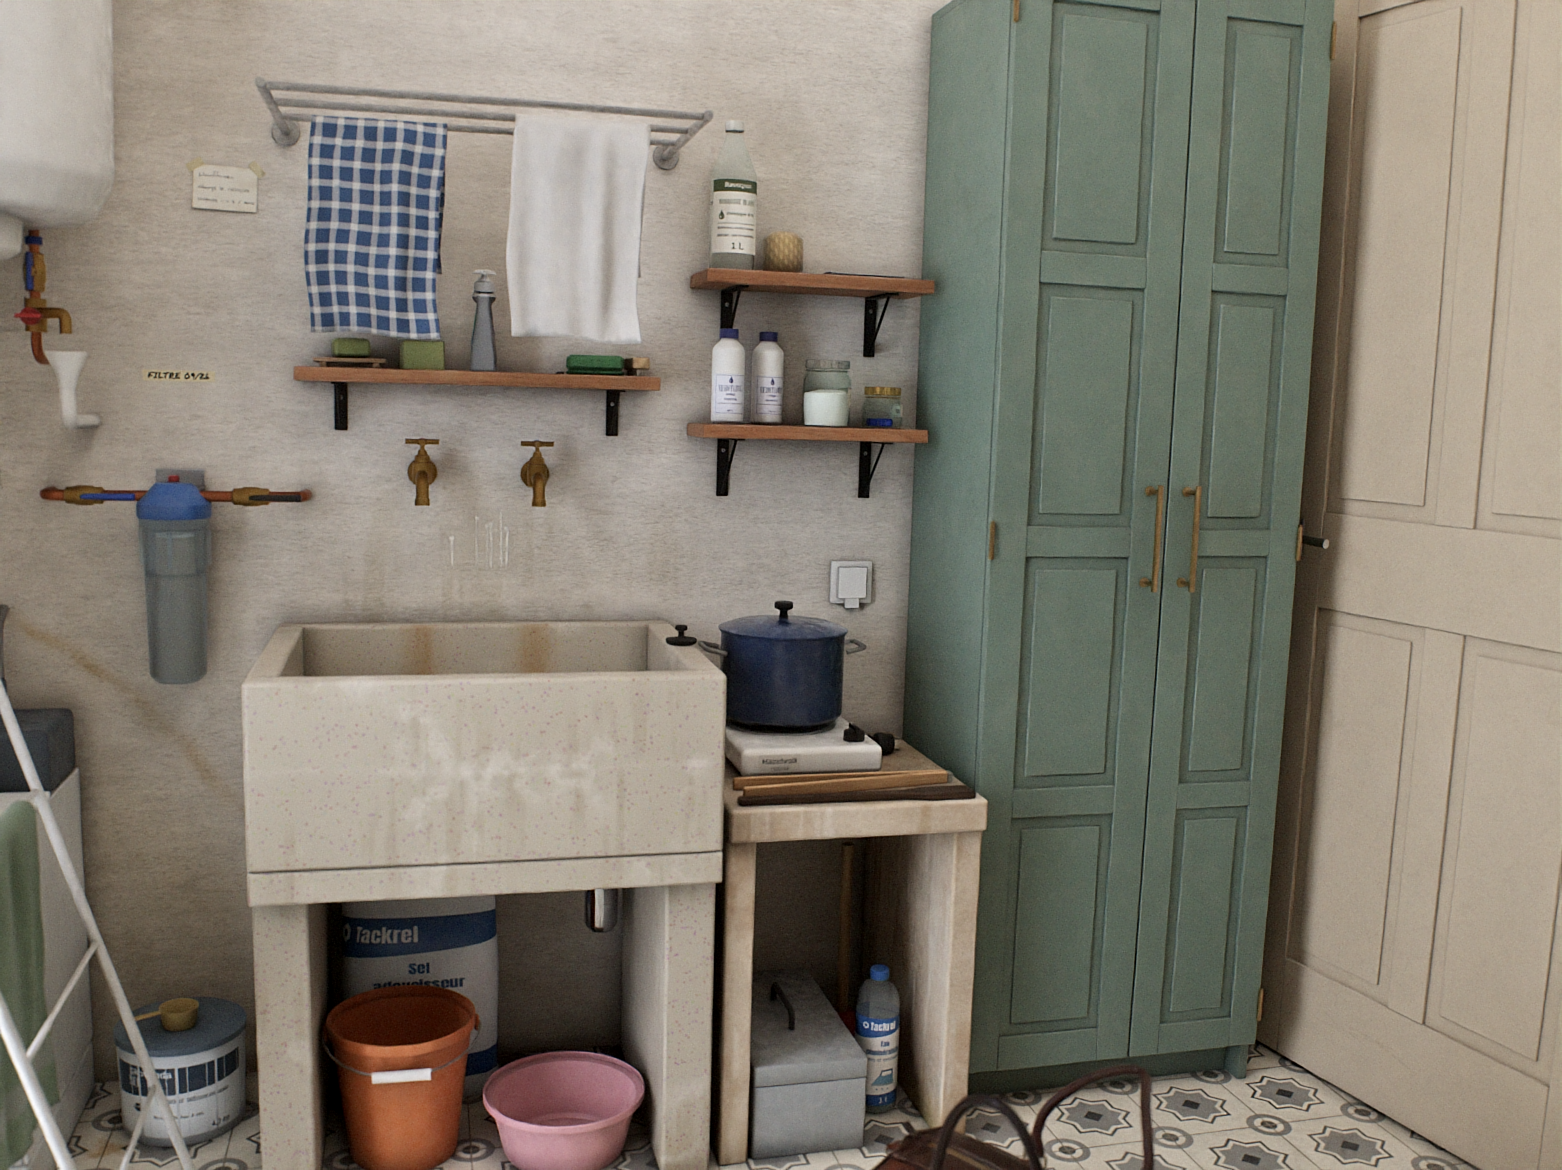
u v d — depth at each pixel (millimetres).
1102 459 2398
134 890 2481
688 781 2135
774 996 2589
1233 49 2359
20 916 1800
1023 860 2466
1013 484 2361
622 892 2690
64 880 2299
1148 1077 1816
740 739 2428
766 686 2441
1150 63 2326
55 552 2372
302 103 2129
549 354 2534
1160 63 2323
